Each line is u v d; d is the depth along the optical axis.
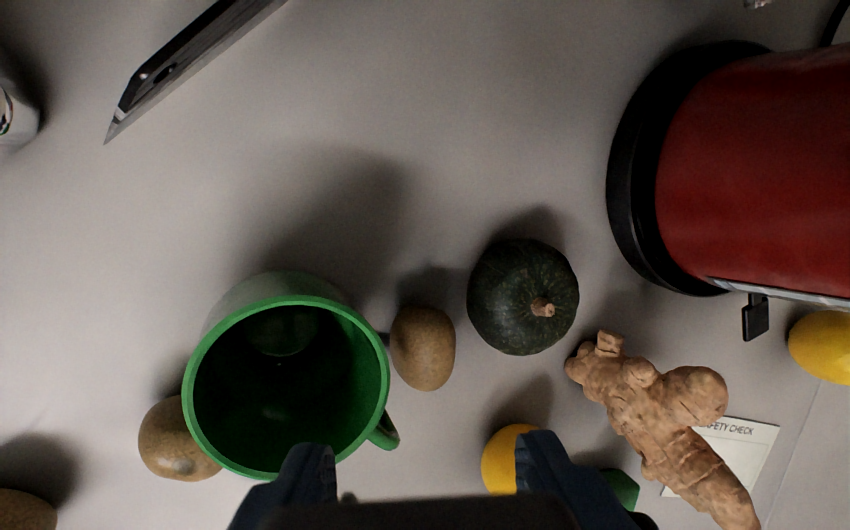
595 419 0.381
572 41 0.301
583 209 0.332
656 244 0.327
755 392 0.444
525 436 0.133
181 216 0.250
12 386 0.241
